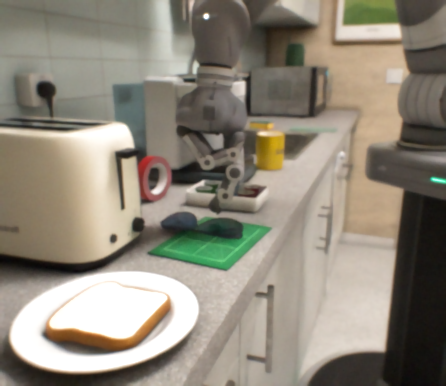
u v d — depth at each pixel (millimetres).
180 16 1646
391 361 1250
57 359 399
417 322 1158
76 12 1112
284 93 2349
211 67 654
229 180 694
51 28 1037
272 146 1155
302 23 2523
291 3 1934
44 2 1011
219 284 564
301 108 2340
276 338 1021
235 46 655
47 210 572
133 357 400
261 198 860
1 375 404
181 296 504
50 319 448
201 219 791
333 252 2226
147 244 689
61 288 520
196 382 425
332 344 1901
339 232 2670
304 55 2486
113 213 612
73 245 581
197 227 703
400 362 1223
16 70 953
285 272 1050
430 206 1074
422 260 1115
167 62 1583
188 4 1574
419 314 1149
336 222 2224
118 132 623
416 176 864
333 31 2647
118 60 1298
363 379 1320
